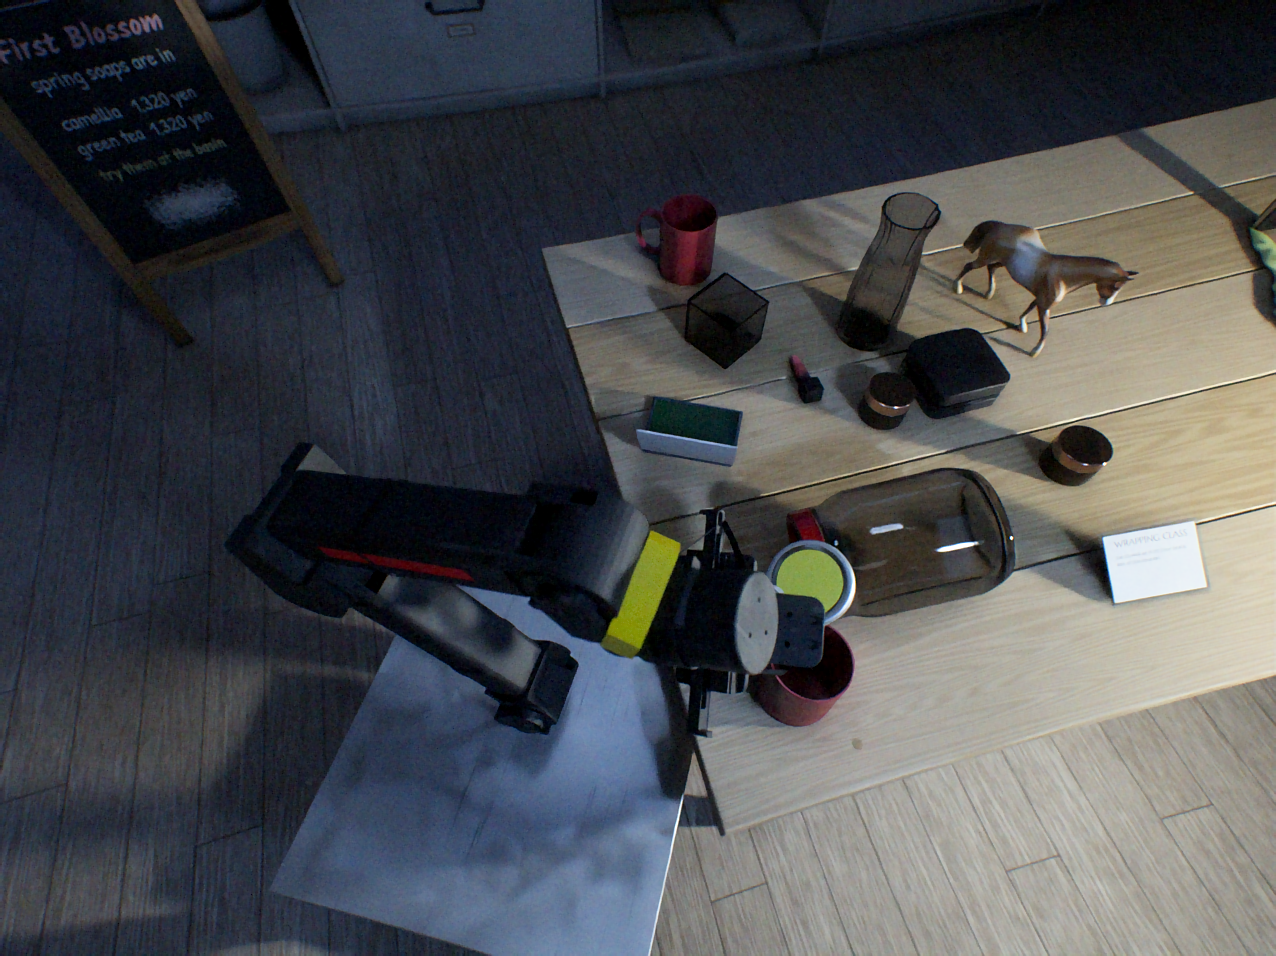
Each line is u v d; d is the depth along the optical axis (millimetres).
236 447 1799
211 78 1695
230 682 1508
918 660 800
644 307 1067
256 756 1436
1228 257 1137
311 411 1861
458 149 2421
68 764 1430
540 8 2298
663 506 892
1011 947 1309
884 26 2679
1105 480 928
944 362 953
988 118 2561
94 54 1577
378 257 2153
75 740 1451
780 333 1047
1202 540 887
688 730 550
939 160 2445
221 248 1877
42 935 1298
